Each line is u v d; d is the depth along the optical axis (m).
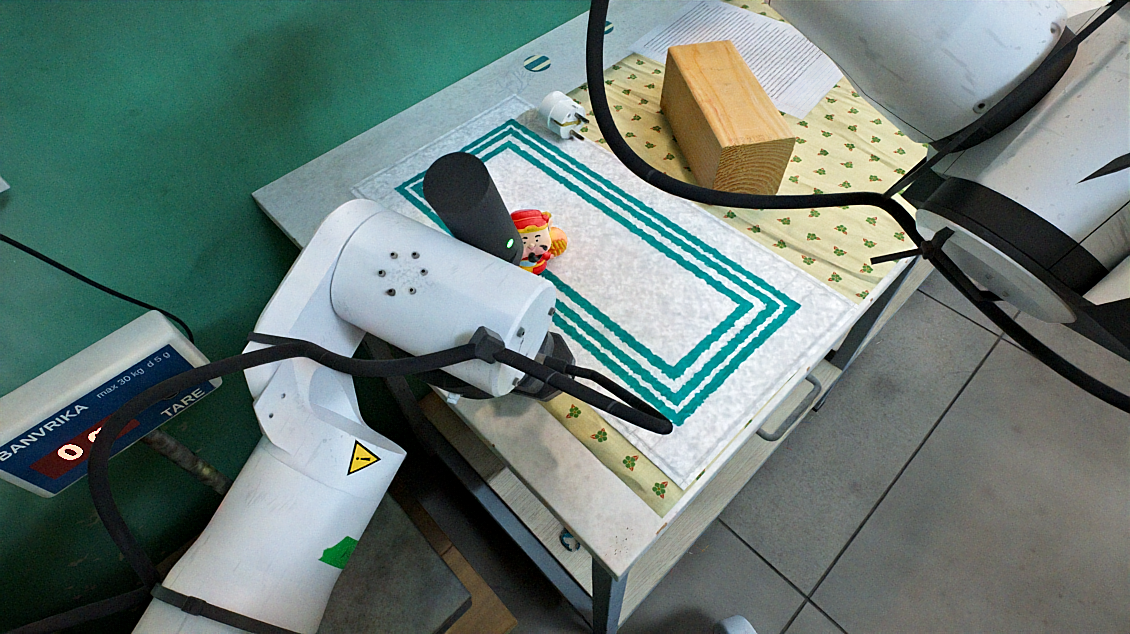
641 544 0.493
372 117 0.829
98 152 0.621
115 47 0.581
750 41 0.926
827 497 1.354
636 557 0.488
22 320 0.663
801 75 0.868
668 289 0.645
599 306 0.635
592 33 0.232
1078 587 1.227
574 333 0.616
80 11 0.547
